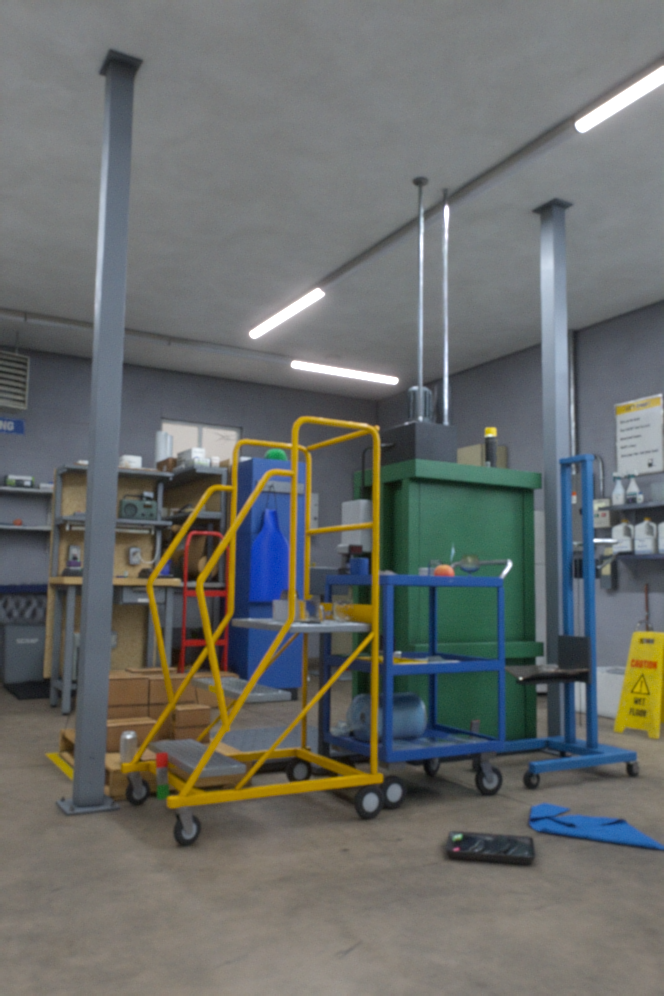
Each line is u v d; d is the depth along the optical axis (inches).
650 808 127.70
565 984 70.05
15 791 132.24
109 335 129.73
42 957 73.63
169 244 207.53
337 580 139.05
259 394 347.10
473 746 131.16
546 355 180.18
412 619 161.24
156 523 232.20
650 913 85.85
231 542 136.27
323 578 150.84
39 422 301.60
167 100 145.96
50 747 168.26
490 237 200.56
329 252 210.98
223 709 109.54
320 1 120.75
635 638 200.89
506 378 299.89
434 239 202.19
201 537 258.48
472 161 165.15
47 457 301.94
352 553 138.79
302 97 144.46
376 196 180.49
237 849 104.73
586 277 225.13
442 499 167.82
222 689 119.28
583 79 138.19
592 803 130.19
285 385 350.53
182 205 186.15
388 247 201.62
